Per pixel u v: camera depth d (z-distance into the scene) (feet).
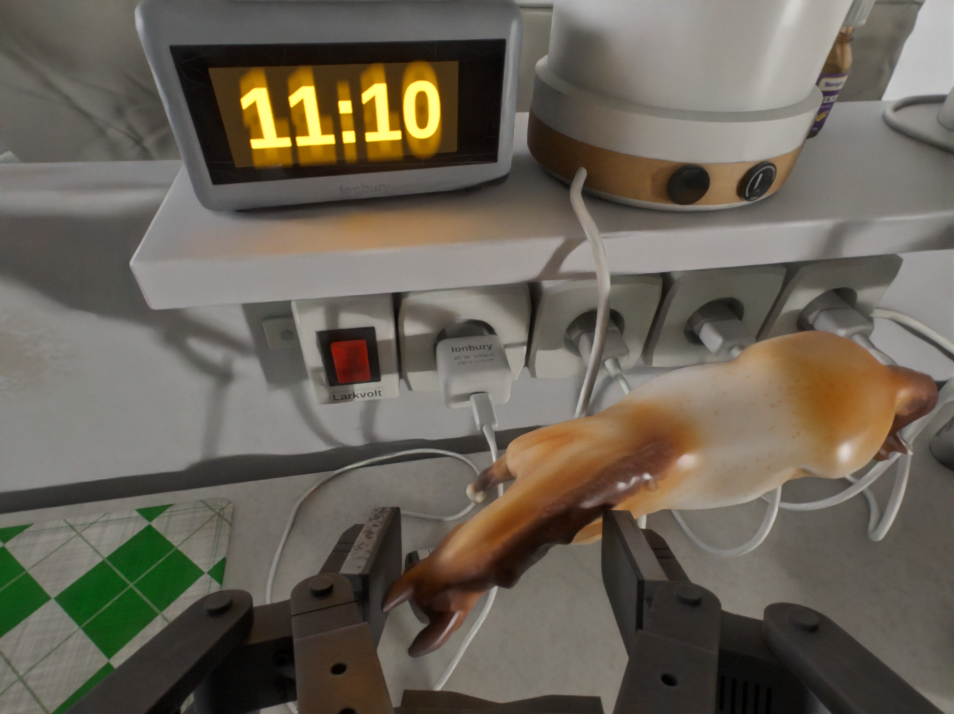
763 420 0.541
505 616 1.066
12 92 1.000
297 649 0.275
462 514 1.224
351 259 0.599
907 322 1.383
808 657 0.289
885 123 0.980
